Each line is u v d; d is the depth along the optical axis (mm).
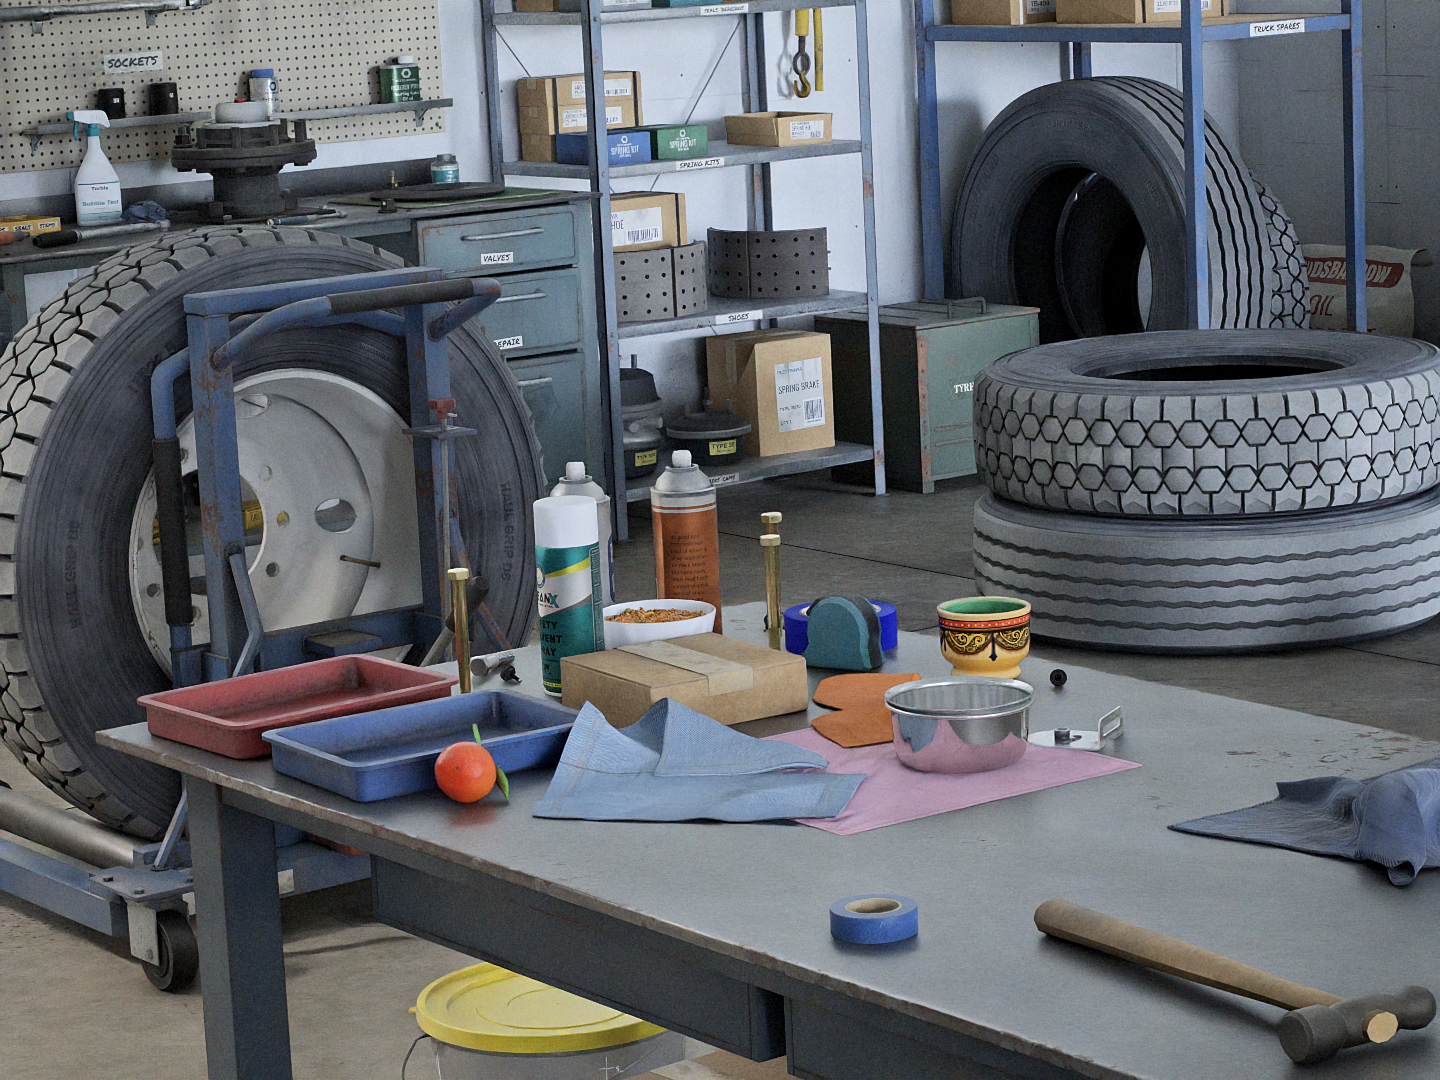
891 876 2807
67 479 5670
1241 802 2975
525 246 8652
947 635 3454
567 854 2917
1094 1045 2382
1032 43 10439
